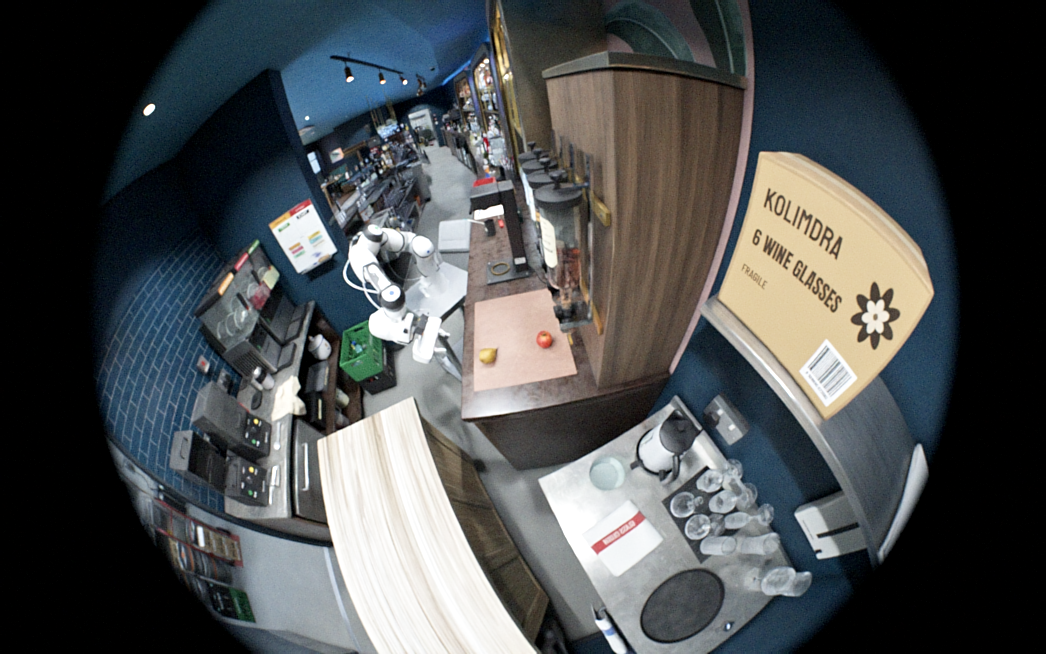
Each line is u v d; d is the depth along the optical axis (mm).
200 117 439
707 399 714
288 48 610
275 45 484
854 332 127
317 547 1125
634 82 288
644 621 360
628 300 610
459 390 2139
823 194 132
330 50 1004
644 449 738
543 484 789
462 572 586
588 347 965
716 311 333
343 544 624
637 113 324
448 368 2143
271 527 718
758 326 278
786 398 224
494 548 905
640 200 433
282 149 1075
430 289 1575
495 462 1681
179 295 674
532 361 1038
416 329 919
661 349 787
